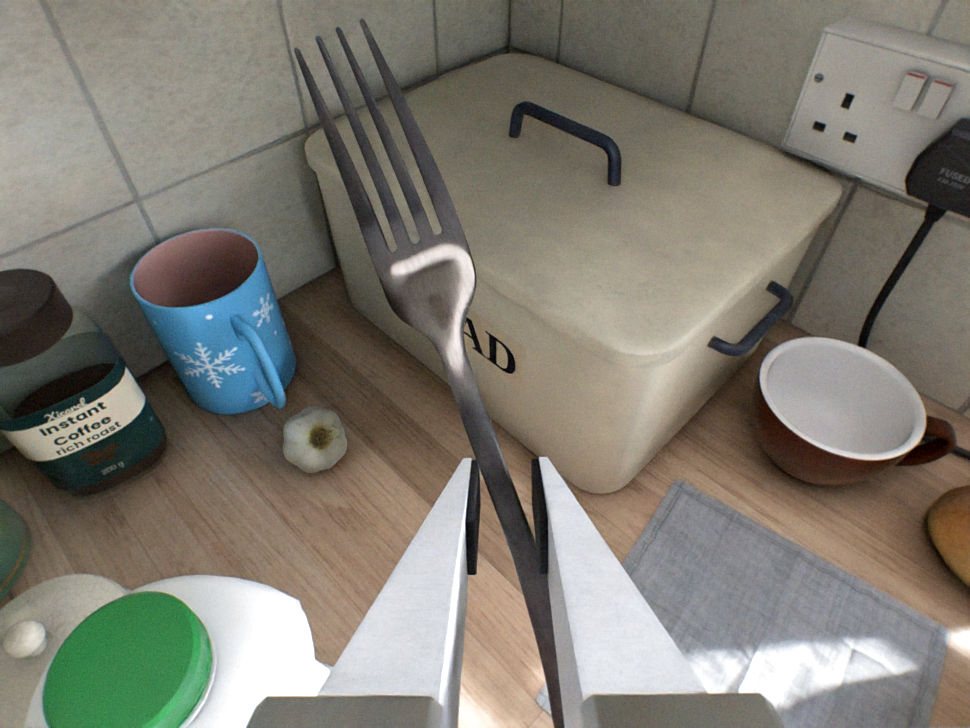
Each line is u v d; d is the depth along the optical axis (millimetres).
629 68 569
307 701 70
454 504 133
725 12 482
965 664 385
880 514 455
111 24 396
